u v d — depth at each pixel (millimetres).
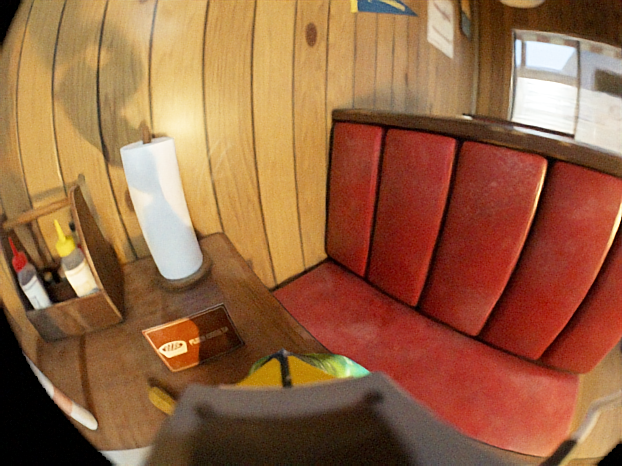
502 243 450
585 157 303
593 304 270
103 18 190
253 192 639
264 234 699
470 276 512
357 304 693
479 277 494
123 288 280
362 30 800
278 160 682
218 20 421
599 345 224
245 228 641
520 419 218
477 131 468
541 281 379
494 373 385
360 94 887
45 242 147
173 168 334
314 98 725
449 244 548
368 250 764
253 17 487
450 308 557
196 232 519
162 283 323
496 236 460
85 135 245
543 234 379
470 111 2245
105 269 227
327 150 829
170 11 319
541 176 379
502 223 448
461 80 1825
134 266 353
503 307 449
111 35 228
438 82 1437
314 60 682
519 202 417
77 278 148
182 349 195
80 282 152
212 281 384
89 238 200
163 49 345
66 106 185
